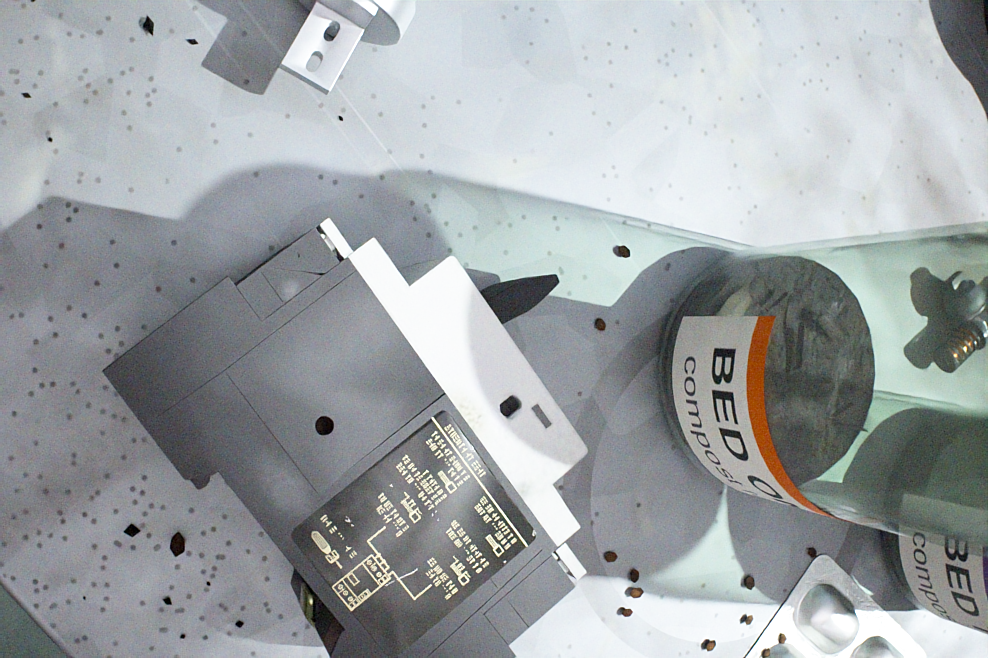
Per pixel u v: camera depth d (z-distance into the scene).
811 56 0.270
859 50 0.276
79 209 0.207
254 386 0.166
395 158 0.230
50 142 0.205
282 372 0.168
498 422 0.181
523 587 0.182
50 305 0.205
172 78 0.214
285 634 0.221
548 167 0.243
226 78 0.217
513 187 0.240
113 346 0.209
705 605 0.257
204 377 0.164
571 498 0.244
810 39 0.270
